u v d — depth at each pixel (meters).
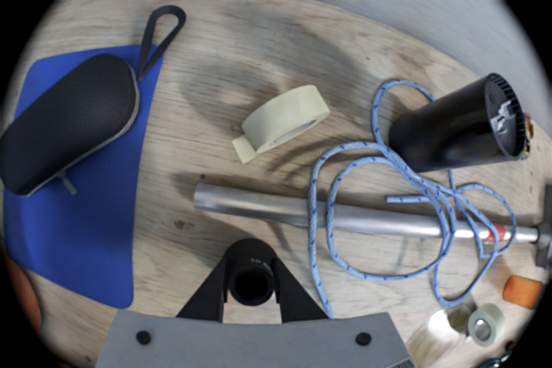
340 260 0.186
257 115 0.147
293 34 0.202
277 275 0.153
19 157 0.119
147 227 0.181
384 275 0.202
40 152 0.126
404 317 0.203
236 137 0.193
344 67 0.206
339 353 0.075
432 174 0.212
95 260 0.172
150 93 0.184
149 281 0.179
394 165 0.202
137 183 0.182
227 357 0.072
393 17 0.214
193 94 0.190
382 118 0.208
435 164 0.162
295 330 0.086
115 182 0.178
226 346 0.077
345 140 0.203
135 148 0.181
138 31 0.186
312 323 0.090
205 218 0.187
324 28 0.206
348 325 0.088
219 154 0.191
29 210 0.162
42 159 0.130
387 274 0.202
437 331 0.207
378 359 0.071
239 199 0.173
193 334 0.080
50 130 0.124
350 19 0.210
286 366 0.070
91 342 0.165
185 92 0.189
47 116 0.122
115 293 0.172
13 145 0.116
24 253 0.157
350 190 0.201
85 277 0.169
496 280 0.223
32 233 0.161
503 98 0.109
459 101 0.119
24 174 0.126
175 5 0.175
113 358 0.059
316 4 0.207
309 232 0.172
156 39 0.188
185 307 0.118
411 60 0.216
